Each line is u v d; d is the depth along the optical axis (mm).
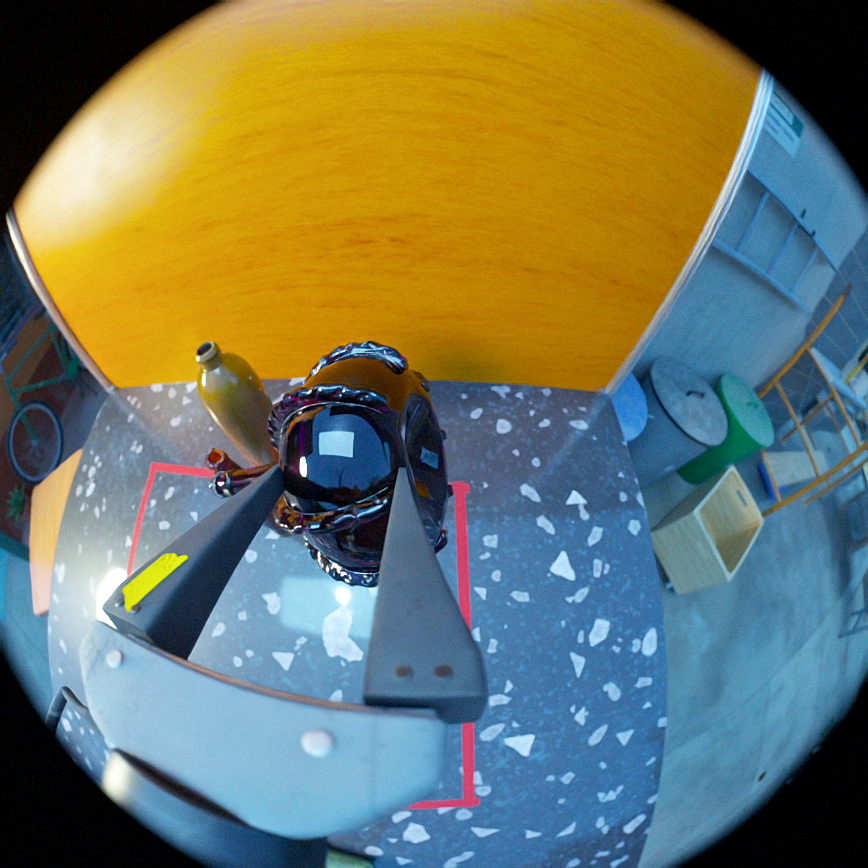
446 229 396
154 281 380
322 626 417
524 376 683
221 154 235
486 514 542
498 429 638
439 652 65
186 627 70
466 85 207
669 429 1089
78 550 361
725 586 1233
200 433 569
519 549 513
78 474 454
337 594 448
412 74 192
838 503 1601
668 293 454
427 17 115
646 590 477
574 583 485
